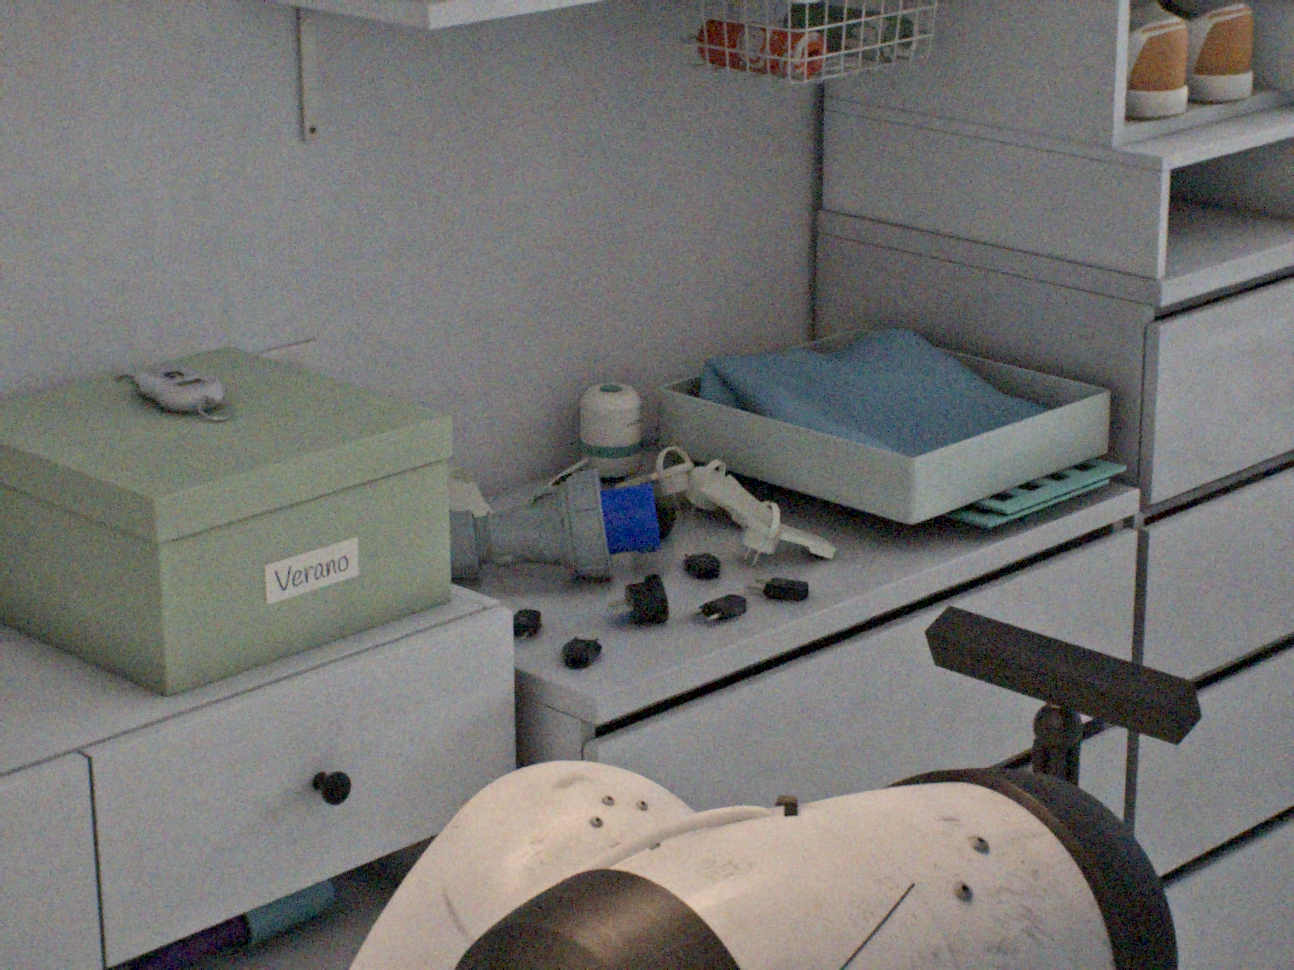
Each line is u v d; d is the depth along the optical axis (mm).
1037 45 3139
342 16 2872
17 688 2451
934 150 3270
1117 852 814
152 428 2550
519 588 2867
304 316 2921
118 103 2709
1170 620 3241
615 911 726
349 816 2538
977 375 3225
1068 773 1682
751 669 3203
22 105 2637
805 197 3413
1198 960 3444
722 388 3148
